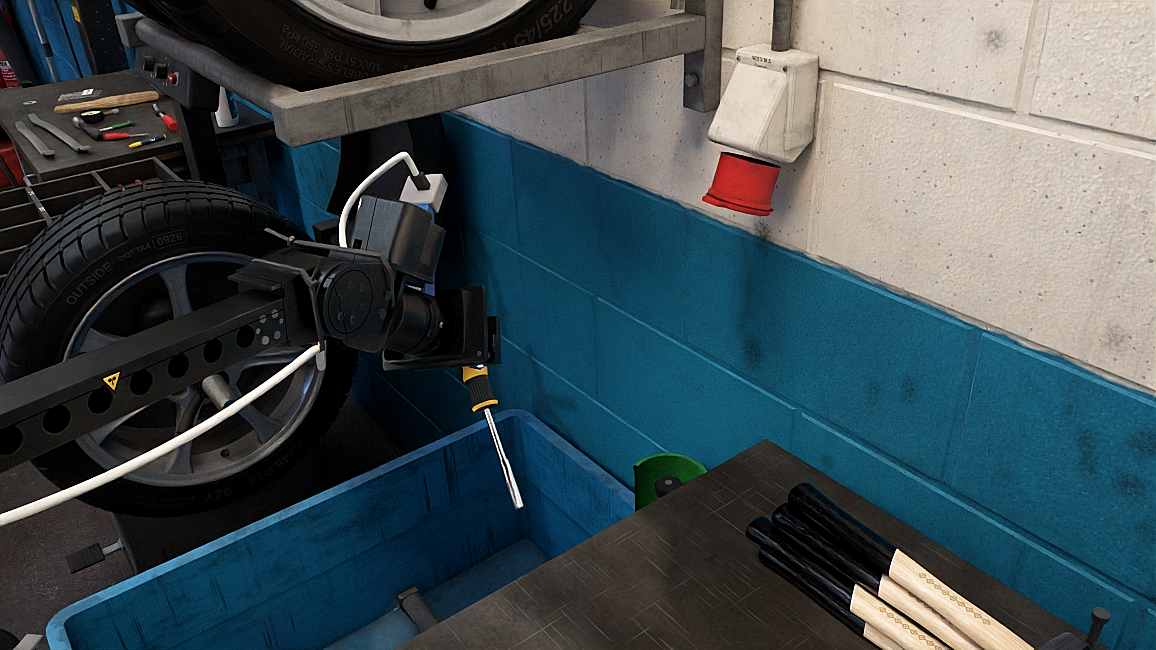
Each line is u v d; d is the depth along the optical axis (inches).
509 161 64.51
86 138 97.75
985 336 37.95
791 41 40.95
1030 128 33.55
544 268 65.65
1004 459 39.22
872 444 45.38
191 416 66.72
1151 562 35.33
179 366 23.54
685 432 58.10
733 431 54.01
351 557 67.97
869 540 37.18
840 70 39.34
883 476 45.31
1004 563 41.07
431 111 36.08
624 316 59.28
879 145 39.01
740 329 50.41
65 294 60.11
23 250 64.85
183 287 65.19
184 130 79.74
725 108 41.32
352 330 26.85
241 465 73.15
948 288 38.60
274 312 24.68
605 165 55.44
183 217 63.04
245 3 32.99
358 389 112.32
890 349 42.28
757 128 39.82
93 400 21.71
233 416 77.47
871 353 43.29
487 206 69.41
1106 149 31.55
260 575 63.55
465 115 67.72
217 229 64.59
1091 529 36.96
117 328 74.36
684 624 38.74
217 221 64.48
